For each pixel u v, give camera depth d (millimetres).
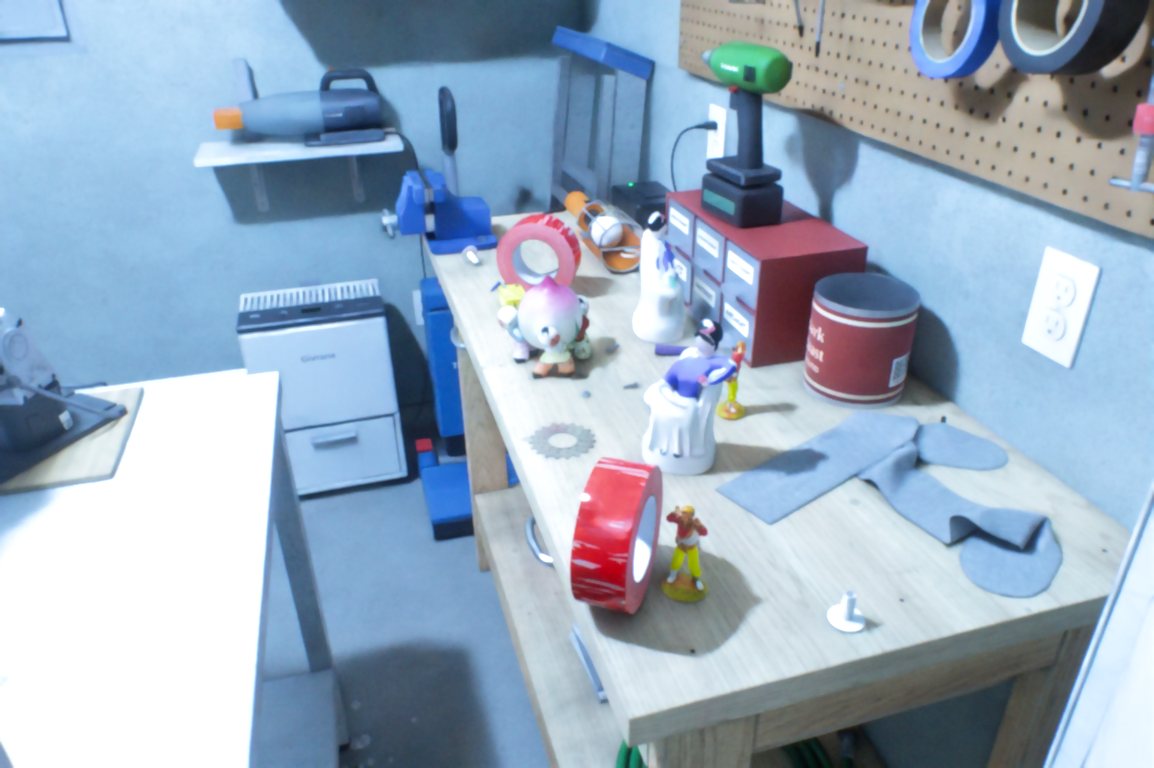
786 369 1158
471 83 2321
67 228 2199
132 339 2377
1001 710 1075
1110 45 710
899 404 1070
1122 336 822
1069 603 756
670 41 1761
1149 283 786
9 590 891
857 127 1143
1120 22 695
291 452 2305
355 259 2454
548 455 975
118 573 912
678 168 1822
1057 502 886
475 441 1951
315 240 2396
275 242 2367
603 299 1385
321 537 2270
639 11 1902
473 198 1657
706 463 937
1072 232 860
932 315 1089
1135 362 812
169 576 907
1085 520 859
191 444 1140
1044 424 934
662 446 933
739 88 1151
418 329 2610
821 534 845
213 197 2266
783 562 809
